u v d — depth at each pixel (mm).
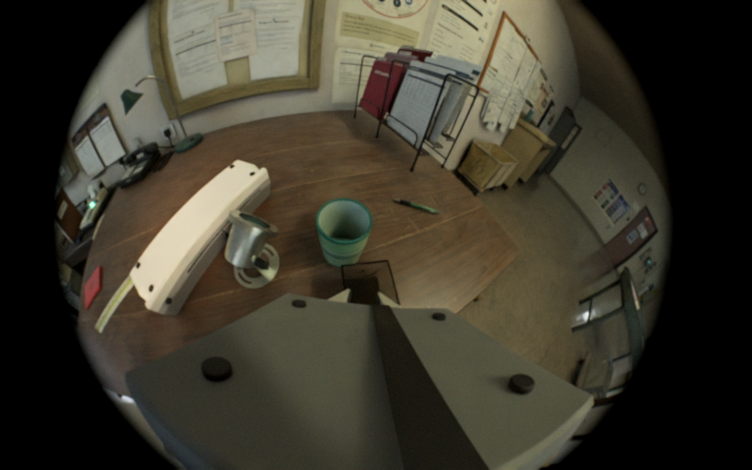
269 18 369
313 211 403
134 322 132
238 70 502
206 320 209
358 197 453
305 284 295
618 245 1665
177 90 385
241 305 245
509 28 590
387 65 551
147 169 388
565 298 1122
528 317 999
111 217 230
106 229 197
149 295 129
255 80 584
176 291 177
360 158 577
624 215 1406
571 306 1052
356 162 557
